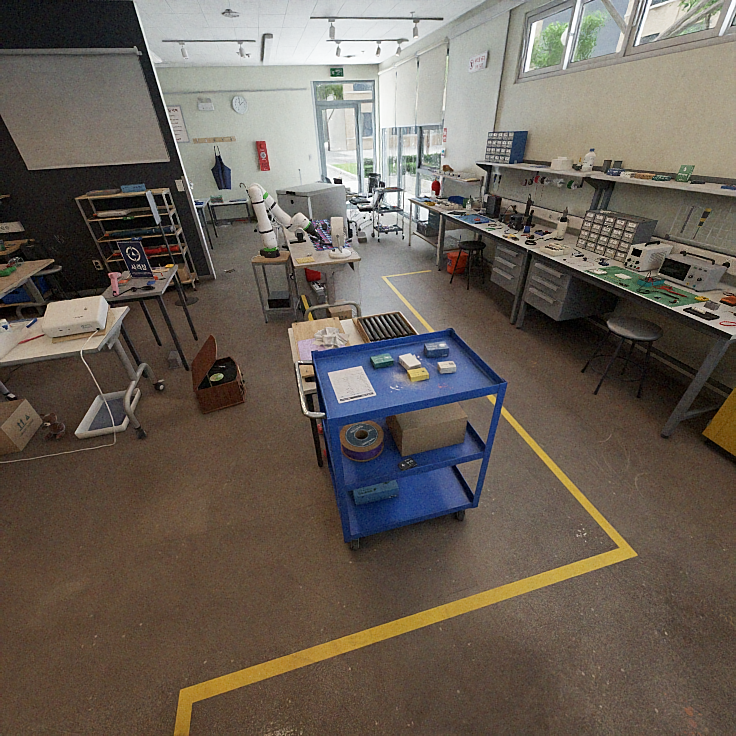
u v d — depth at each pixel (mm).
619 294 2293
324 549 1686
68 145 3796
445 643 1359
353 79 7359
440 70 5025
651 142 2513
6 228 4031
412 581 1550
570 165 3091
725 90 2073
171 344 3436
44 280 4360
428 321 3607
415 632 1393
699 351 2451
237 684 1284
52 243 4252
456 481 1844
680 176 2272
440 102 5172
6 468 2198
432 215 4859
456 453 1536
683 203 2387
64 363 3224
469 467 2051
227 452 2230
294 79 7120
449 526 1755
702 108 2194
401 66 6251
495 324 3492
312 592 1530
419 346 1601
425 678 1276
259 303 4179
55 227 4174
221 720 1207
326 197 5041
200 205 5939
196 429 2418
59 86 3542
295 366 1428
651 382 2630
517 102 3707
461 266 4656
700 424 2255
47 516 1900
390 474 1411
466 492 1786
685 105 2277
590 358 2678
